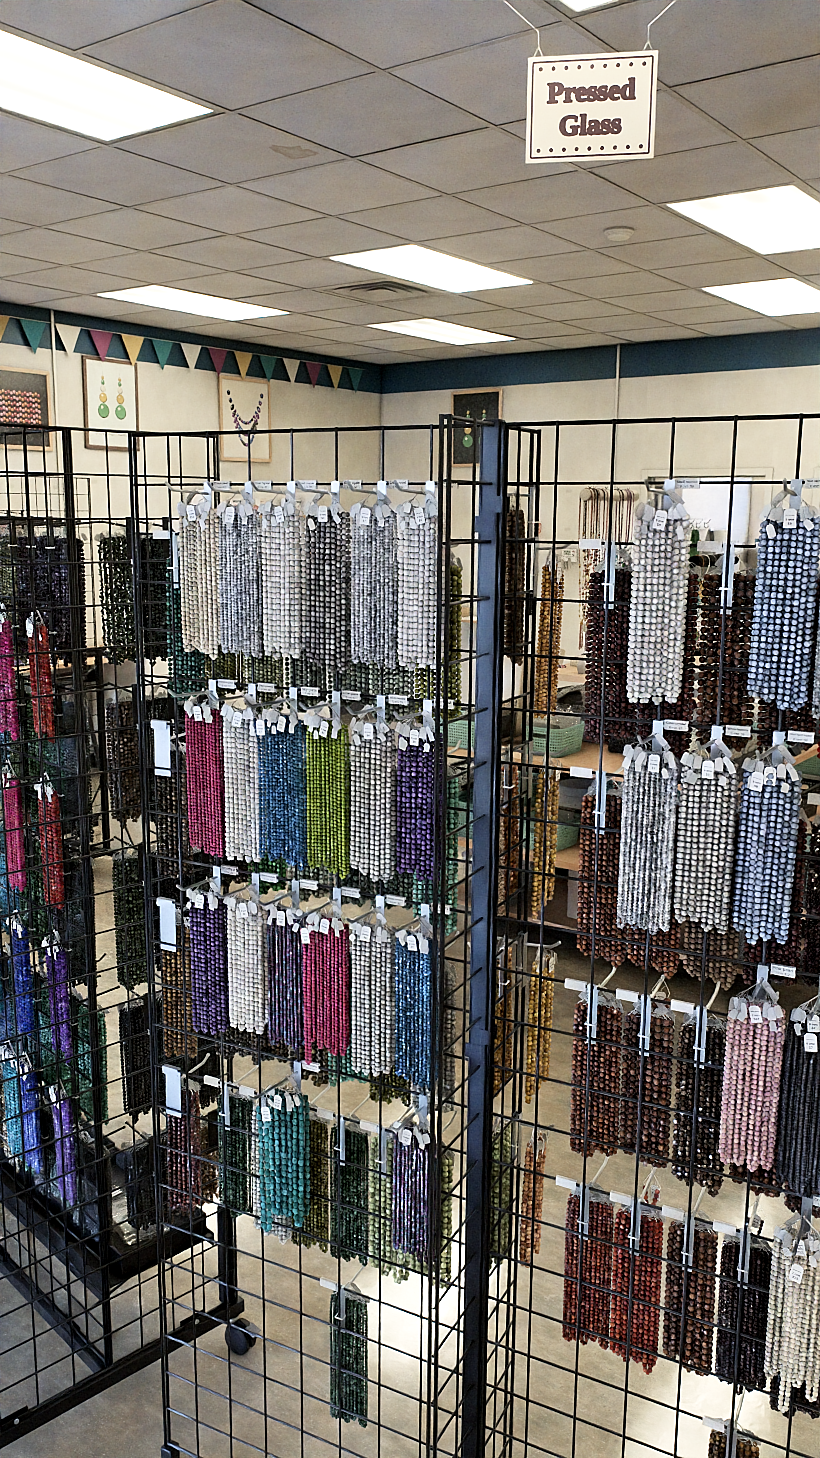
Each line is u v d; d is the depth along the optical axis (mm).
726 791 1431
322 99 3600
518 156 4158
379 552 1609
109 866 5924
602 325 7932
